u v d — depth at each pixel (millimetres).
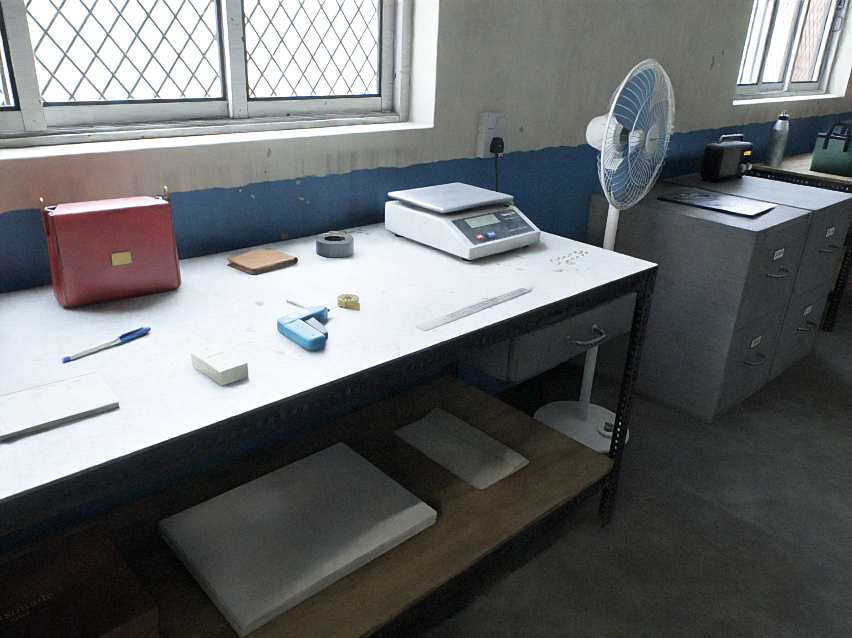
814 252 2569
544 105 2181
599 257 1611
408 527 1484
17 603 1138
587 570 1702
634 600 1617
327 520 1494
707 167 2822
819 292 2786
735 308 2217
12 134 1308
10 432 816
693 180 2862
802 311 2708
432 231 1575
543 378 2658
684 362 2401
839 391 2659
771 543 1823
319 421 1949
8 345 1052
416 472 1721
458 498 1631
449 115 1912
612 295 1478
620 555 1757
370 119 1859
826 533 1871
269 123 1659
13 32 1252
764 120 3368
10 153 1252
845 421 2444
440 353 1140
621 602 1609
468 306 1284
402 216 1642
